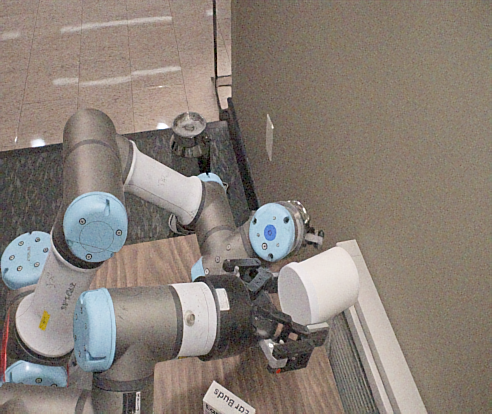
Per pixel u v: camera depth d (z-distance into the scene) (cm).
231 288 57.0
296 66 144.7
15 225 227.2
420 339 88.3
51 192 240.8
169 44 327.8
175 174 77.6
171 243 113.3
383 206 97.6
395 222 93.2
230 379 93.0
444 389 82.0
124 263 109.5
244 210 235.3
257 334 57.9
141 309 50.4
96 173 62.5
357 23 100.9
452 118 72.4
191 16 351.9
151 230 226.6
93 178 61.8
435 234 80.0
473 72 66.7
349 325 105.4
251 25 198.4
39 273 78.6
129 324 49.3
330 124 121.9
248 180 227.1
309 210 146.2
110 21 345.6
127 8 357.8
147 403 51.0
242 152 238.0
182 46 326.5
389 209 95.1
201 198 78.8
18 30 336.1
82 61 313.5
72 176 62.9
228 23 346.5
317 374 93.9
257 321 59.0
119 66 310.6
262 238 70.4
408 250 89.3
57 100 287.4
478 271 69.9
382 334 98.1
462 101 69.7
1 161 254.1
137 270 108.4
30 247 81.7
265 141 194.4
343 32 108.4
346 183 115.4
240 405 76.3
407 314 92.2
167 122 276.1
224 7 361.0
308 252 151.5
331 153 123.2
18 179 246.1
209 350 55.9
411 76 82.4
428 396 87.5
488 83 64.0
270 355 57.1
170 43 328.6
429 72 77.0
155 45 326.8
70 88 295.0
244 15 209.8
